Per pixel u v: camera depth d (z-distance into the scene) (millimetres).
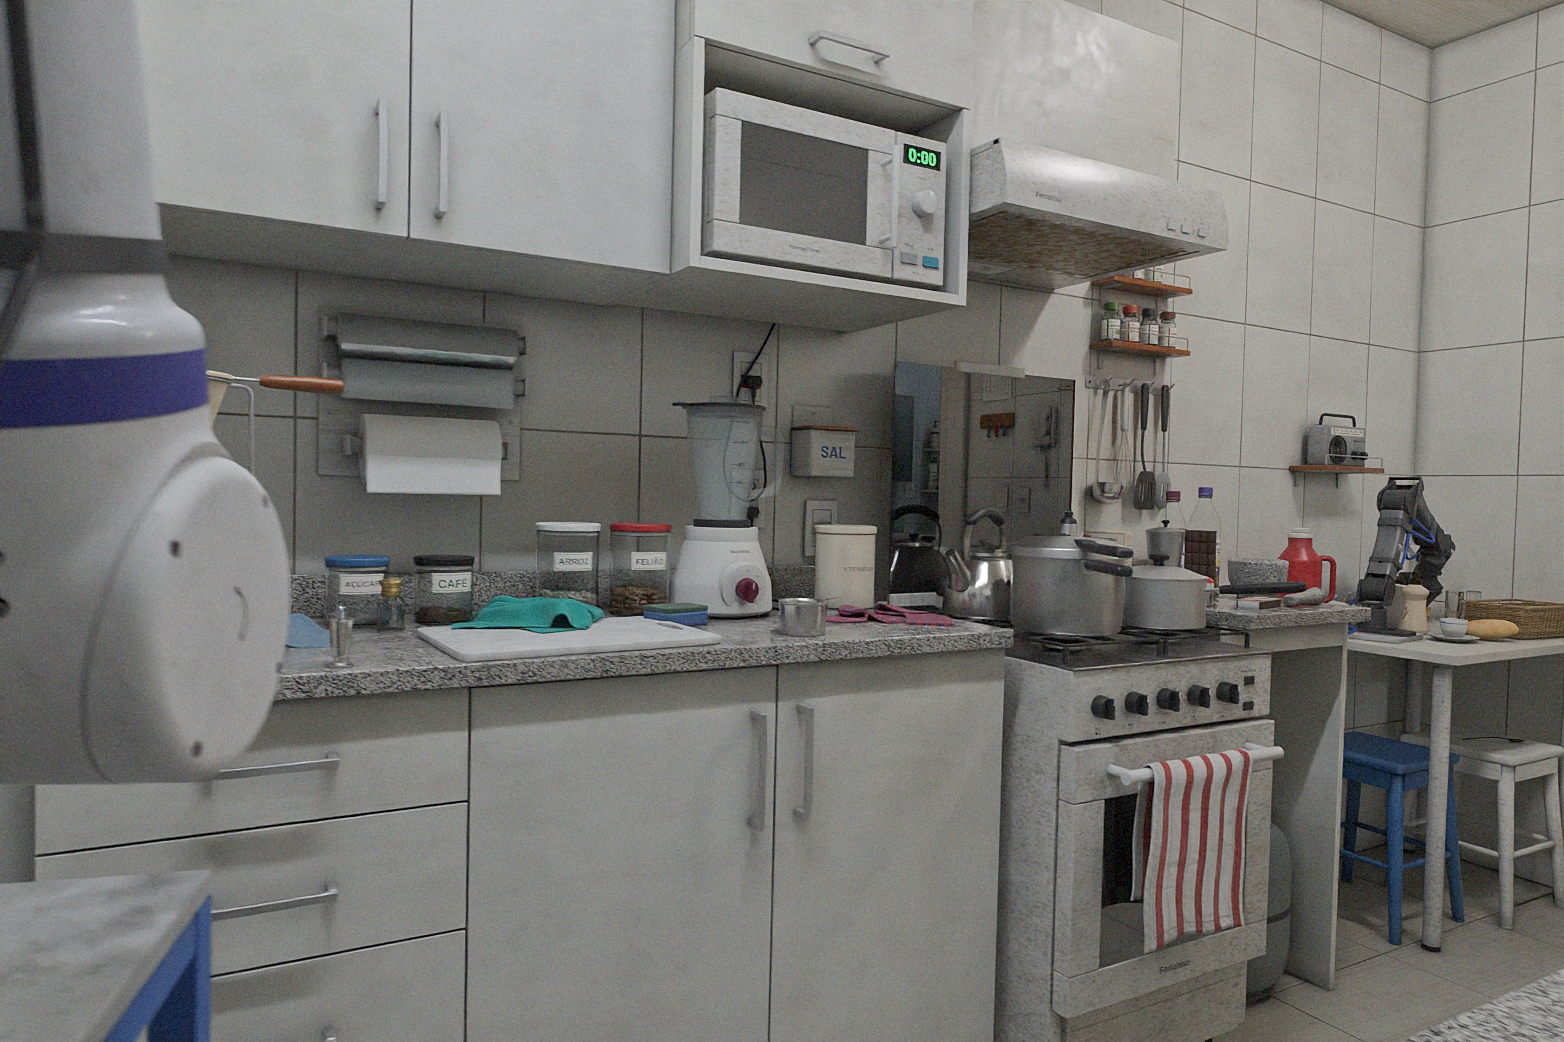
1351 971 2347
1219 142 2716
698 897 1427
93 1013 482
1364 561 3123
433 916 1246
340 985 1196
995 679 1687
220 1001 1133
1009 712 1759
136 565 410
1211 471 2749
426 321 1670
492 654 1262
